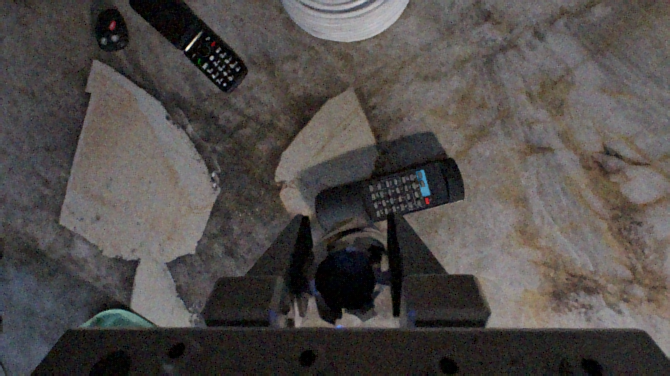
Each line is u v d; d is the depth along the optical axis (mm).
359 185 376
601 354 51
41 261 457
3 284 466
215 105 417
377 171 391
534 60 364
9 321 466
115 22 422
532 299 370
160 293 433
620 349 51
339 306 88
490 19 370
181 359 52
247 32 409
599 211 358
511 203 371
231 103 414
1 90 460
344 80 394
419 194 367
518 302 372
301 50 400
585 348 52
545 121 364
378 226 392
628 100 352
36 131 454
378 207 374
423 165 366
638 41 350
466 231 378
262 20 406
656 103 349
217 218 420
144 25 428
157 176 430
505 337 54
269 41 406
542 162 365
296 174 404
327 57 396
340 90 395
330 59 396
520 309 372
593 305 361
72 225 449
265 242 412
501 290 374
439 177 364
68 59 445
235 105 413
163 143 428
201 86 419
